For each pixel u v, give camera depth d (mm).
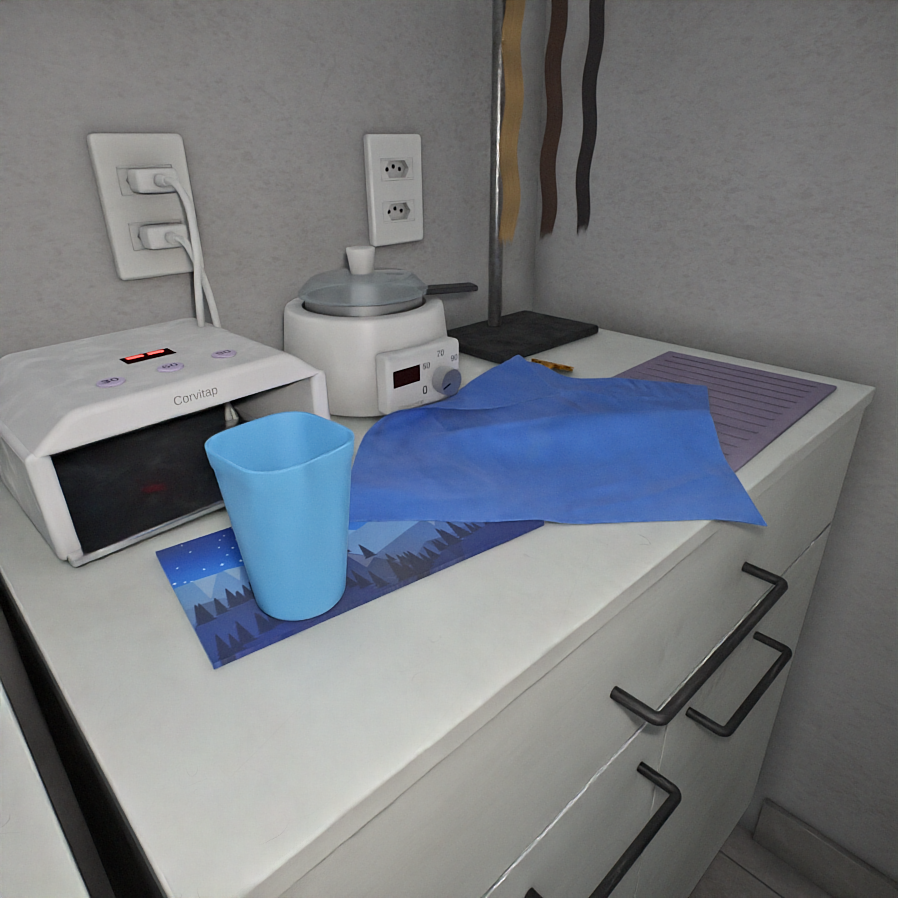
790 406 619
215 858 235
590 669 387
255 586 339
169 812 252
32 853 238
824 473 649
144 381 420
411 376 582
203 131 598
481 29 782
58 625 352
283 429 356
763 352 775
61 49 507
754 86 696
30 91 501
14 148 505
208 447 314
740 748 780
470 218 865
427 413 614
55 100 514
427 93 756
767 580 532
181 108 579
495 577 386
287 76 636
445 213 832
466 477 489
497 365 757
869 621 780
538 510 447
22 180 515
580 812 452
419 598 369
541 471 507
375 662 324
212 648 328
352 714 294
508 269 948
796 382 677
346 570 387
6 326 537
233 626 343
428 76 750
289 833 244
